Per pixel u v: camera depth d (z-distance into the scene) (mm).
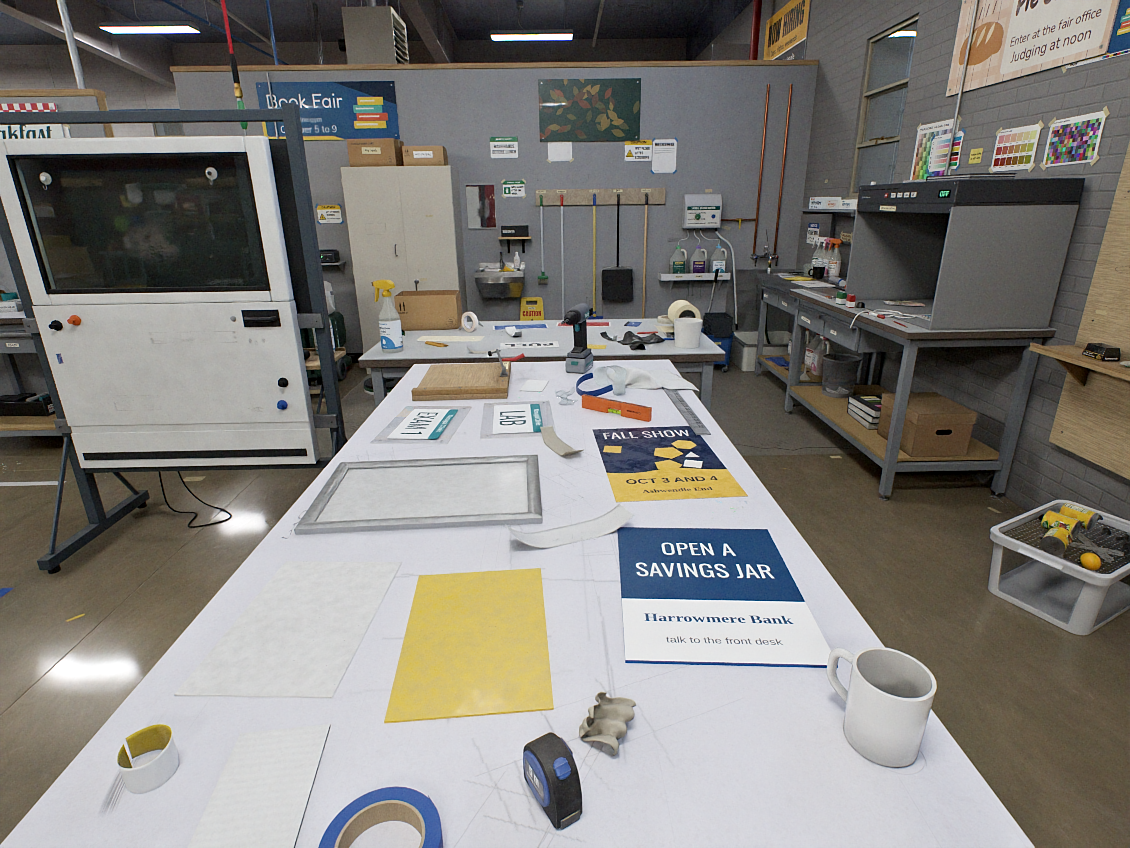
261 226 2392
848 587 2469
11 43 10250
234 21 9414
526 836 595
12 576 2623
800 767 664
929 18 3755
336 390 2711
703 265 5718
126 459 2696
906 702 628
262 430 2670
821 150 5291
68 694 1979
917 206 2932
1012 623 2247
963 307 2820
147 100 10643
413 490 1309
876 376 4388
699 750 686
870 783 645
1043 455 2939
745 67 5323
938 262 3621
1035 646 2131
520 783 650
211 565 2683
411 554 1080
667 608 918
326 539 1132
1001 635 2186
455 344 2704
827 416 3799
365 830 603
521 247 5790
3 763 1735
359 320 5989
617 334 2863
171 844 593
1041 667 2035
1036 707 1876
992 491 3259
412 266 5382
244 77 5272
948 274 2768
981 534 2844
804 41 5570
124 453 2686
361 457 1500
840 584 2489
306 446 2699
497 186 5606
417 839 594
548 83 5323
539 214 5694
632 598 943
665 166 5574
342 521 1164
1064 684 1963
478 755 684
